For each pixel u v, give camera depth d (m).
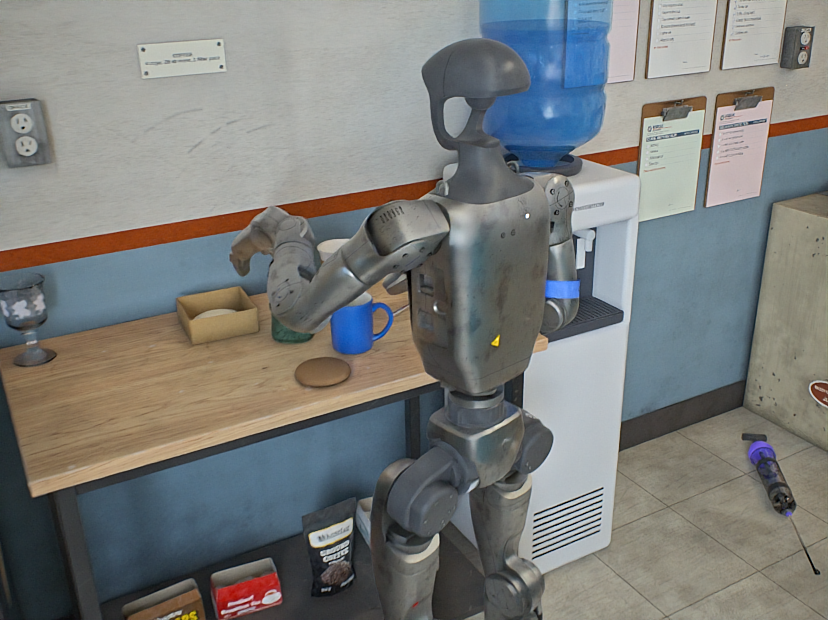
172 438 1.293
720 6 2.217
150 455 1.270
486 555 1.552
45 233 1.588
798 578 2.082
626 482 2.465
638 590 2.056
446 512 1.292
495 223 1.137
